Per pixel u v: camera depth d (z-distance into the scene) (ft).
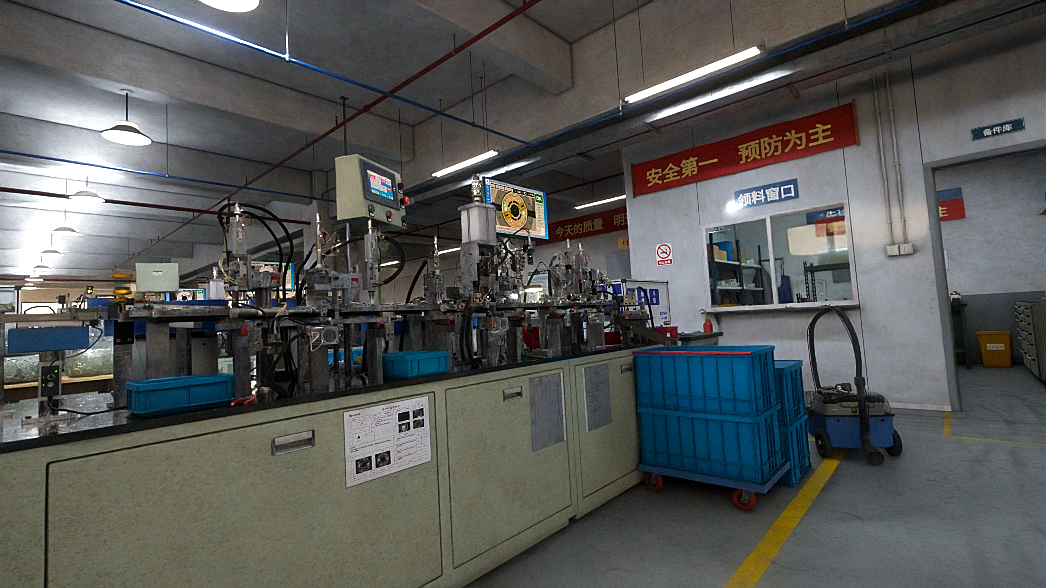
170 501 3.587
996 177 21.171
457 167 20.390
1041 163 20.268
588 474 7.482
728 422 7.488
